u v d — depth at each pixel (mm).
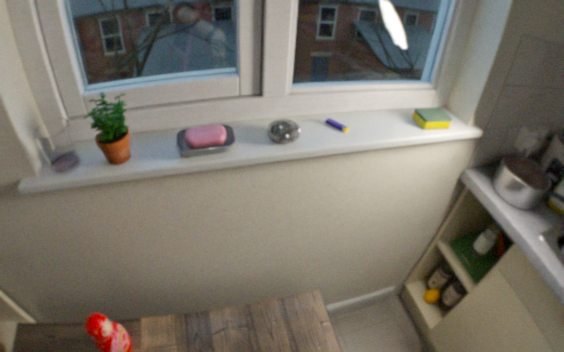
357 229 949
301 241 909
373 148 692
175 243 776
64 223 637
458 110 802
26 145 502
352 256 1058
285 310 722
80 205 618
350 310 1406
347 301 1333
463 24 684
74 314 906
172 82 634
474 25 677
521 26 594
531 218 726
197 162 599
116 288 851
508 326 743
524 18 580
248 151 633
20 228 609
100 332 509
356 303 1362
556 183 782
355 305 1376
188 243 788
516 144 892
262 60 652
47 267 719
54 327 613
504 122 807
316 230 891
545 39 632
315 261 1010
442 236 1124
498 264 821
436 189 933
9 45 434
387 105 801
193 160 603
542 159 883
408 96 799
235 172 672
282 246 901
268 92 692
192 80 643
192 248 805
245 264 916
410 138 706
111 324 555
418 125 756
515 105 772
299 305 734
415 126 750
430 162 832
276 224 825
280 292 1100
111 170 567
